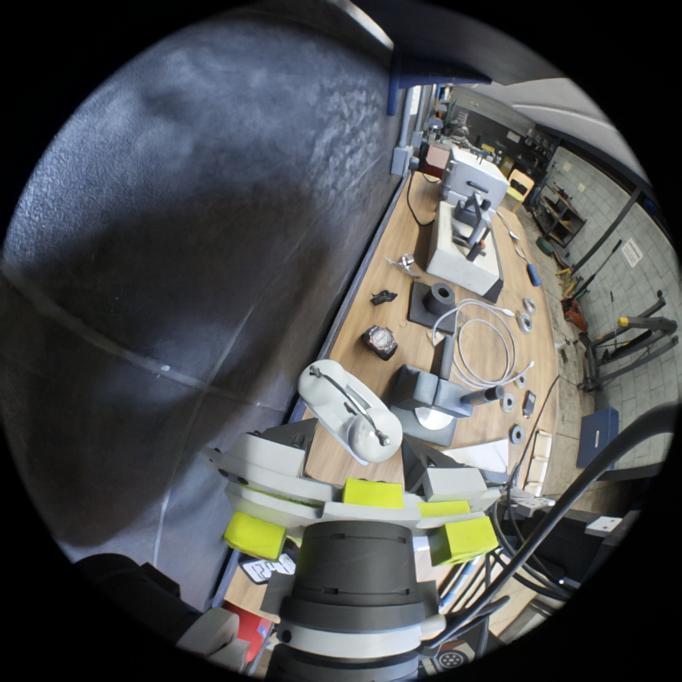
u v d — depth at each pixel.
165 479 0.082
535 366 0.390
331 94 0.087
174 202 0.053
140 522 0.051
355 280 0.427
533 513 0.097
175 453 0.093
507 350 0.406
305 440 0.123
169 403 0.085
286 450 0.103
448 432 0.317
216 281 0.098
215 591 0.151
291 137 0.090
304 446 0.114
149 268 0.055
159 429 0.079
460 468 0.101
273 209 0.116
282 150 0.091
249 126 0.060
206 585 0.121
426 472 0.101
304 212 0.155
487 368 0.394
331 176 0.167
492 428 0.337
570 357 1.304
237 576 0.196
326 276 0.283
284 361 0.244
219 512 0.164
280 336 0.209
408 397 0.262
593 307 1.325
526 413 0.335
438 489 0.086
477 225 0.359
